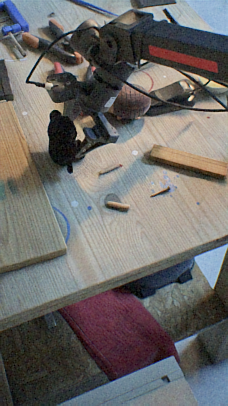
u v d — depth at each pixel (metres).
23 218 0.953
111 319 1.385
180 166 1.048
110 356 1.320
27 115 1.148
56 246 0.916
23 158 1.044
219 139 1.100
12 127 1.099
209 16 2.738
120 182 1.029
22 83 1.215
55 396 1.538
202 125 1.127
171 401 0.897
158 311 1.402
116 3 1.419
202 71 0.792
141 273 0.926
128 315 1.390
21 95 1.189
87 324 1.377
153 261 0.918
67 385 1.282
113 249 0.933
